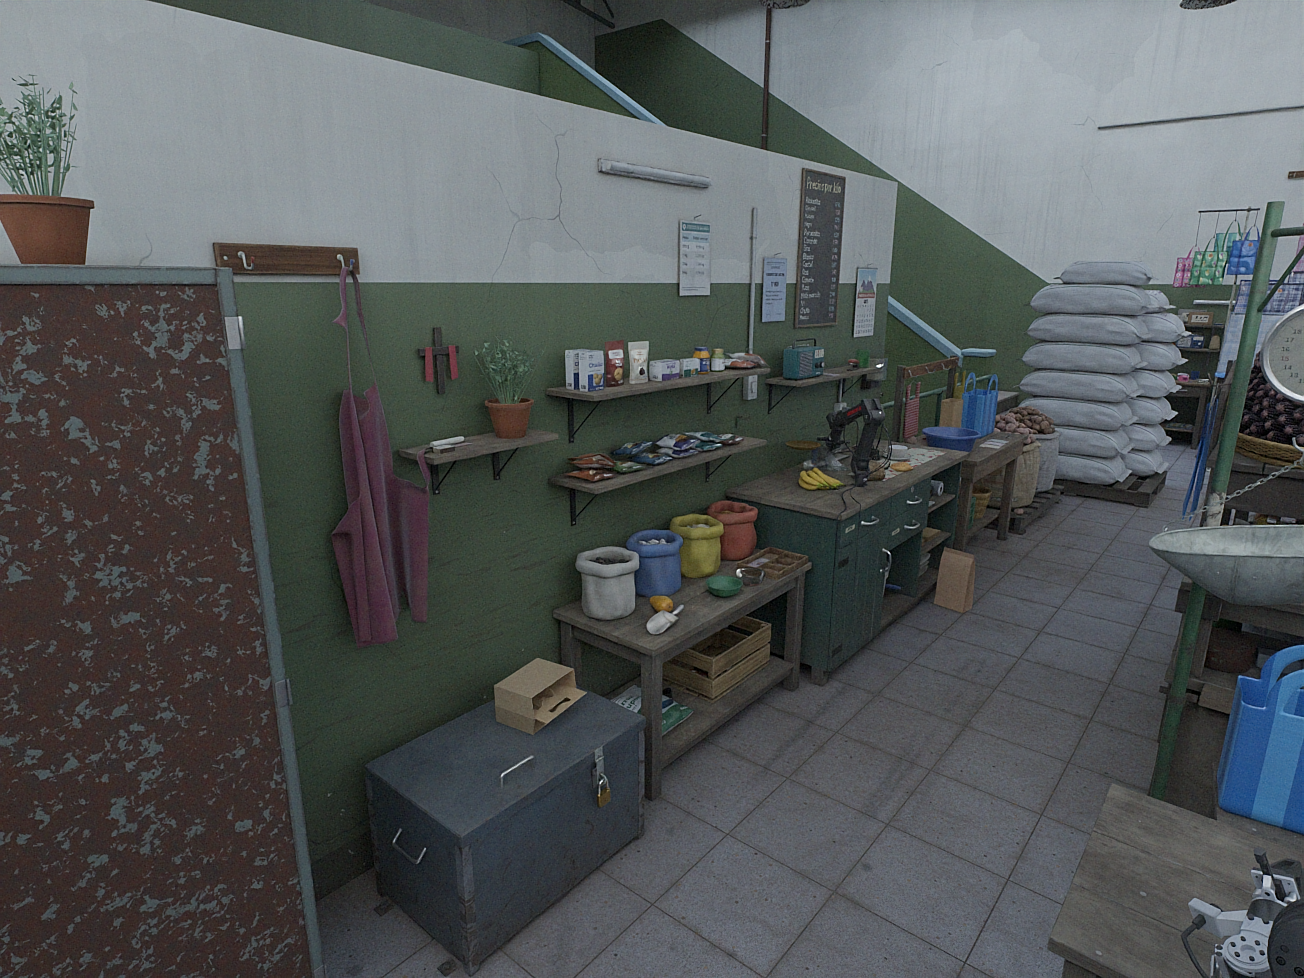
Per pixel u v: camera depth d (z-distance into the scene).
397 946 2.183
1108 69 9.012
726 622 3.012
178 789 1.543
